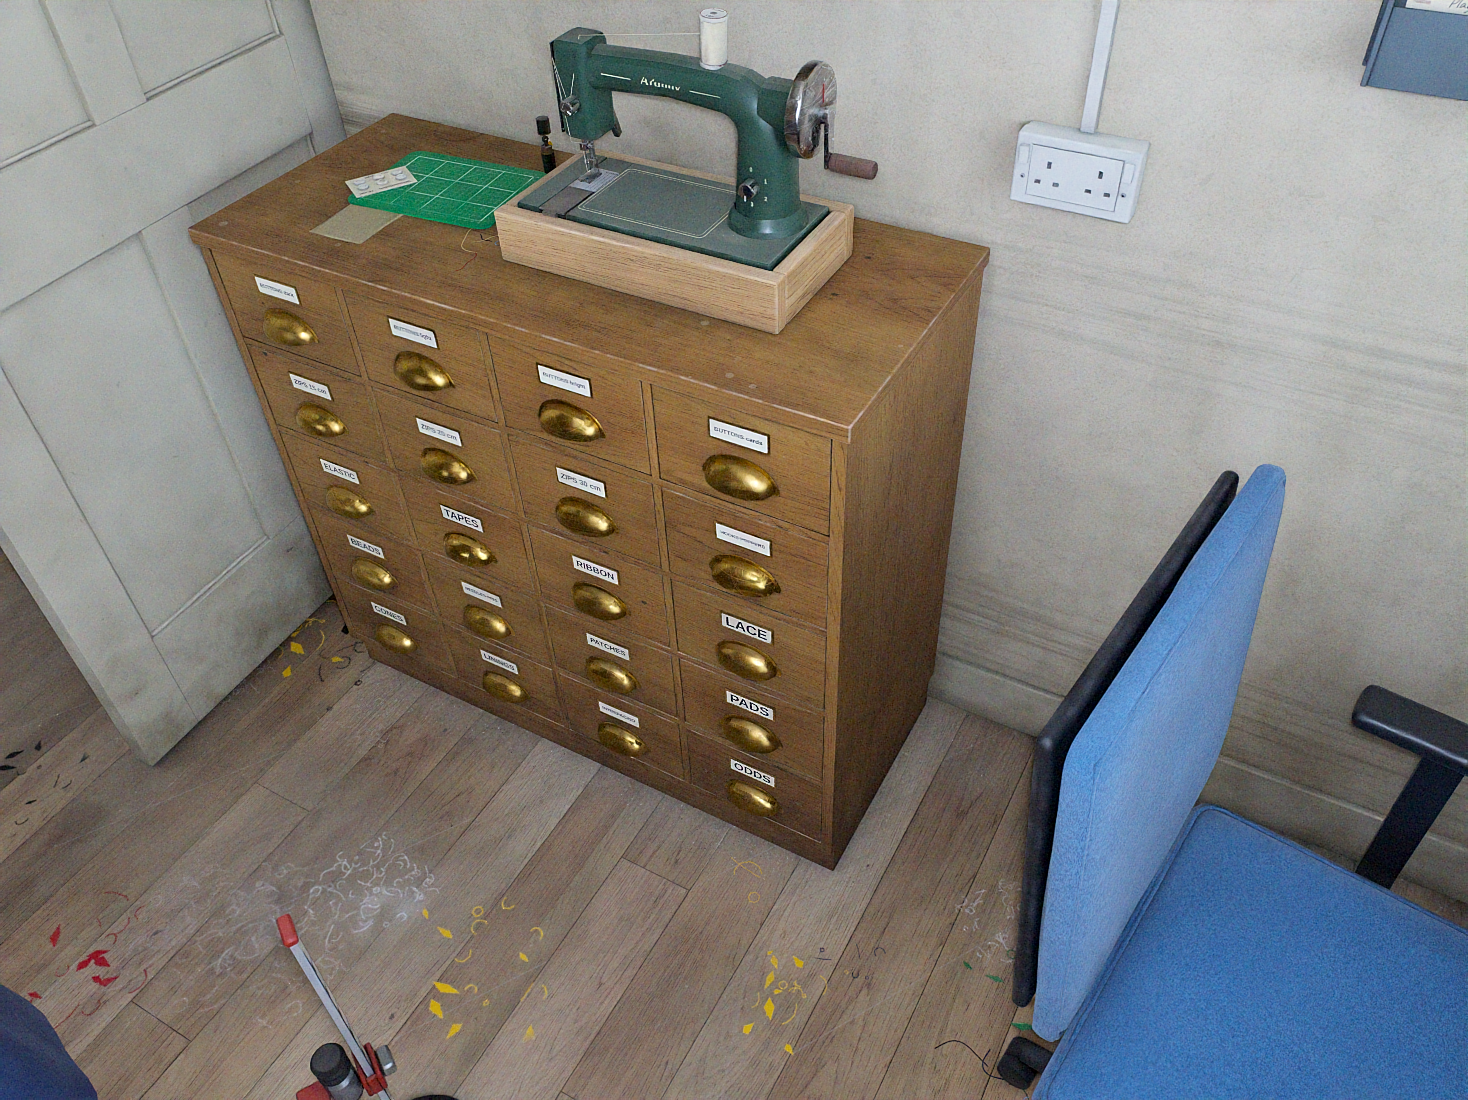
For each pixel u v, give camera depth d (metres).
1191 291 1.426
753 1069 1.658
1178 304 1.445
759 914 1.833
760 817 1.853
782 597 1.480
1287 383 1.438
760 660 1.572
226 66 1.791
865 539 1.436
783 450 1.315
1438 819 1.745
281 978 1.784
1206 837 1.387
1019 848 1.903
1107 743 0.859
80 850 1.964
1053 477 1.705
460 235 1.572
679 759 1.866
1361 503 1.489
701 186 1.488
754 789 1.801
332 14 1.842
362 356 1.612
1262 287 1.380
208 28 1.760
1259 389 1.461
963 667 2.039
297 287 1.583
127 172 1.695
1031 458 1.703
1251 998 1.234
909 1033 1.688
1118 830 0.953
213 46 1.777
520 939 1.817
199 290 1.868
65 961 1.817
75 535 1.794
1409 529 1.478
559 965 1.783
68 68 1.583
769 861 1.902
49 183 1.595
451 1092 1.650
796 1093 1.632
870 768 1.868
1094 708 0.941
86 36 1.582
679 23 1.546
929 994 1.729
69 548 1.792
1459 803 1.707
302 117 1.952
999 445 1.717
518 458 1.576
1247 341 1.430
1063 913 0.970
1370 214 1.272
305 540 2.259
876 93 1.469
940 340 1.451
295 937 1.144
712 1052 1.678
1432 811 1.287
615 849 1.928
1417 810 1.299
